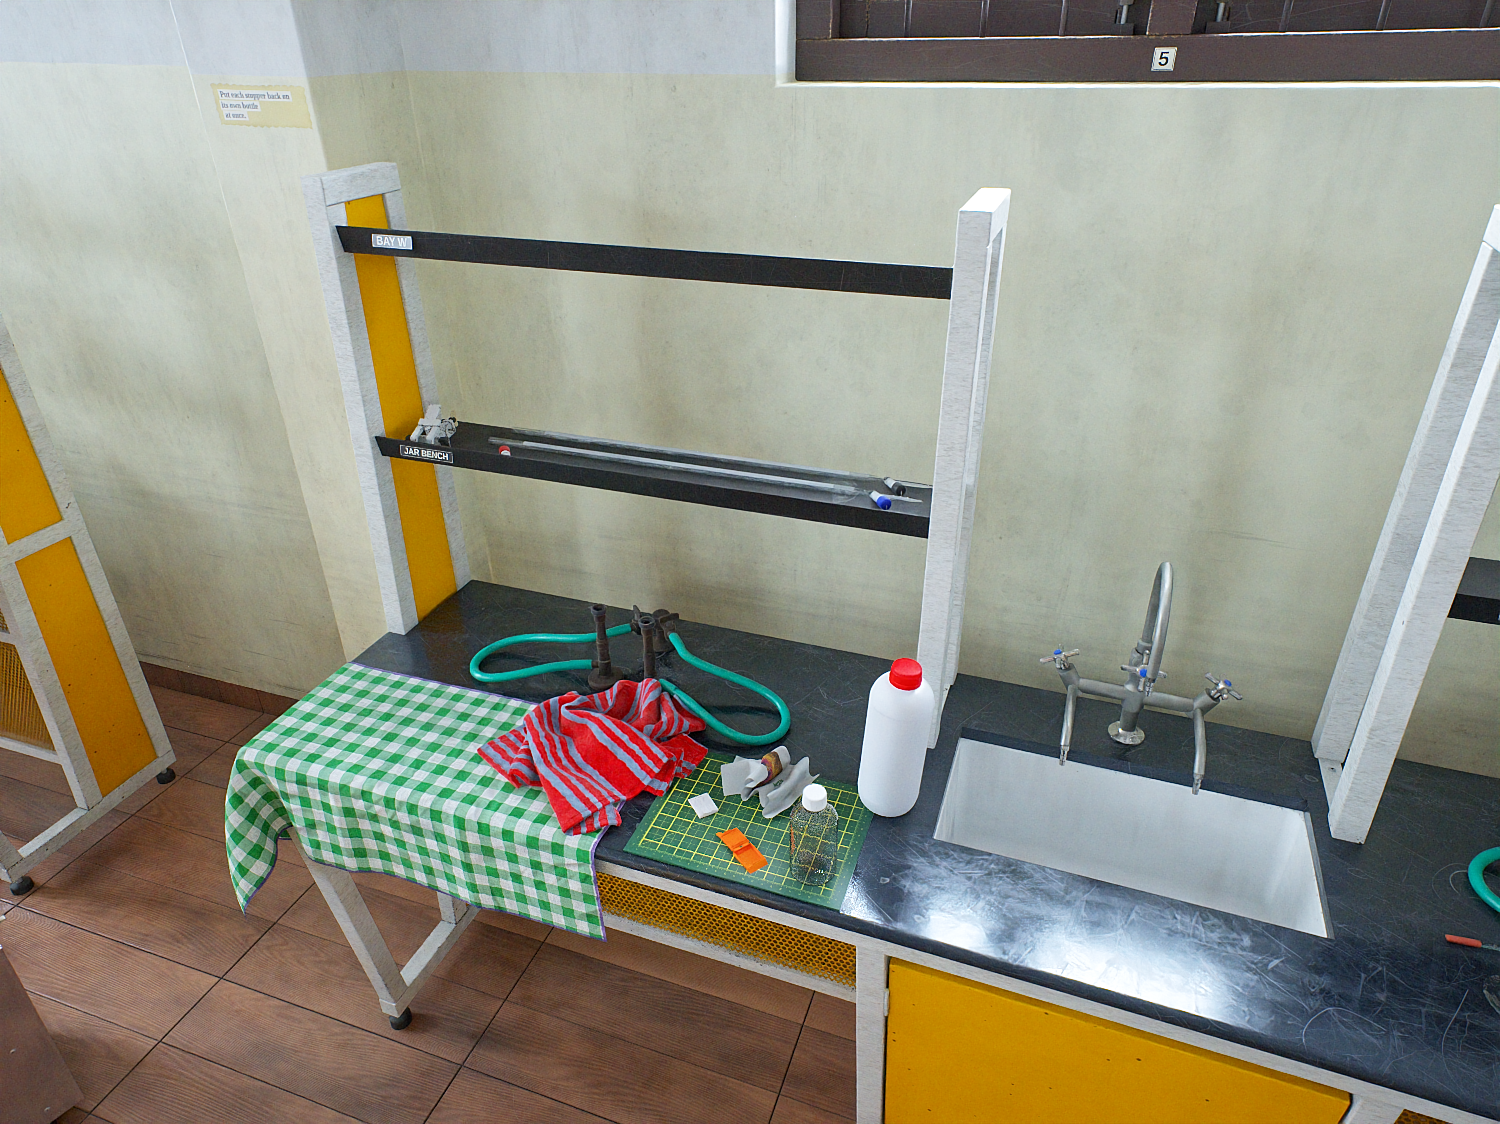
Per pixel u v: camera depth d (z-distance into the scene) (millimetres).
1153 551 1715
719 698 1585
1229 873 1463
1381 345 1452
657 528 2065
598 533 2127
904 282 1209
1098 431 1651
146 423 2463
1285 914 1367
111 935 2180
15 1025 1683
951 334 1202
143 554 2715
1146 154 1442
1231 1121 1186
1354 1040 1054
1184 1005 1090
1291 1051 1048
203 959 2120
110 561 2781
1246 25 1459
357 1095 1848
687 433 1932
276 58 1585
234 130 1676
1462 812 1348
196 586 2701
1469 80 1360
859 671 1646
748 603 2074
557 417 2022
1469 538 1101
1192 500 1650
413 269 1636
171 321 2272
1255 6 1446
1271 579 1666
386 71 1739
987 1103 1366
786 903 1221
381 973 1859
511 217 1847
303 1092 1855
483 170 1822
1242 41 1424
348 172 1471
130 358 2375
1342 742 1420
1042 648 1879
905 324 1680
